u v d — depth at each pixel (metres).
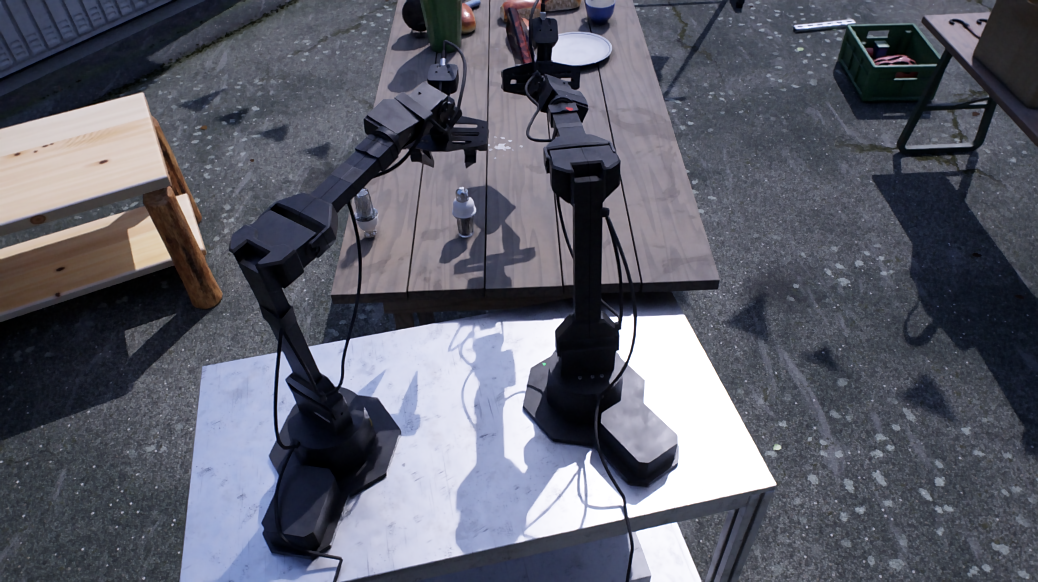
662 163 1.673
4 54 3.678
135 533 1.896
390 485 1.177
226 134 3.255
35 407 2.208
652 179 1.632
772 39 3.638
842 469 1.929
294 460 1.209
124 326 2.434
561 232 1.519
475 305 1.742
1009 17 2.323
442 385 1.317
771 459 1.961
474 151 1.199
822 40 3.605
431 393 1.305
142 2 4.155
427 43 2.157
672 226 1.515
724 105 3.225
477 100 1.912
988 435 1.980
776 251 2.539
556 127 1.153
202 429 1.273
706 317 2.336
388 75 2.030
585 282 1.110
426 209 1.596
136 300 2.520
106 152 2.232
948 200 2.689
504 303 1.739
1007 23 2.332
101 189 2.095
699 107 3.223
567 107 1.203
